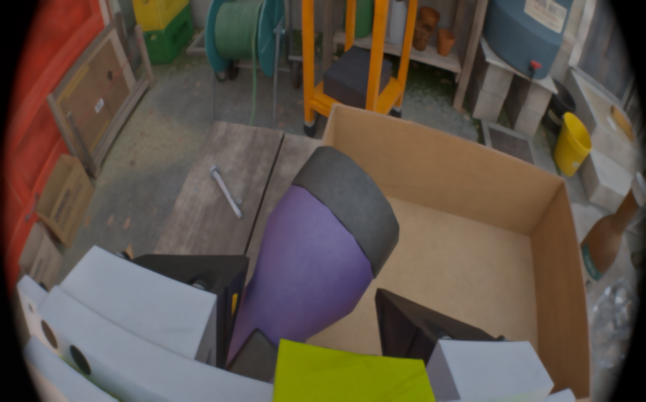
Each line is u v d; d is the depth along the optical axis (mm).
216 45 1474
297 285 117
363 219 121
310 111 1562
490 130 1715
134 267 68
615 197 1369
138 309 58
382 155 410
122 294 59
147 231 1358
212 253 408
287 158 498
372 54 1142
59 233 1165
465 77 1694
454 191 413
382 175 433
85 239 1307
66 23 1295
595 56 1593
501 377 67
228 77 1887
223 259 117
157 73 2080
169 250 407
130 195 1469
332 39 1781
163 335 55
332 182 123
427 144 376
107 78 1621
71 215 1270
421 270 396
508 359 74
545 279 348
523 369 70
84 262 60
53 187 1270
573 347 241
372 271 131
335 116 389
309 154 503
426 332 89
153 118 1795
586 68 1713
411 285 386
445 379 70
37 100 1180
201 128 1728
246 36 1426
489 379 66
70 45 1397
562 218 325
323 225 118
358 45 1770
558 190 344
